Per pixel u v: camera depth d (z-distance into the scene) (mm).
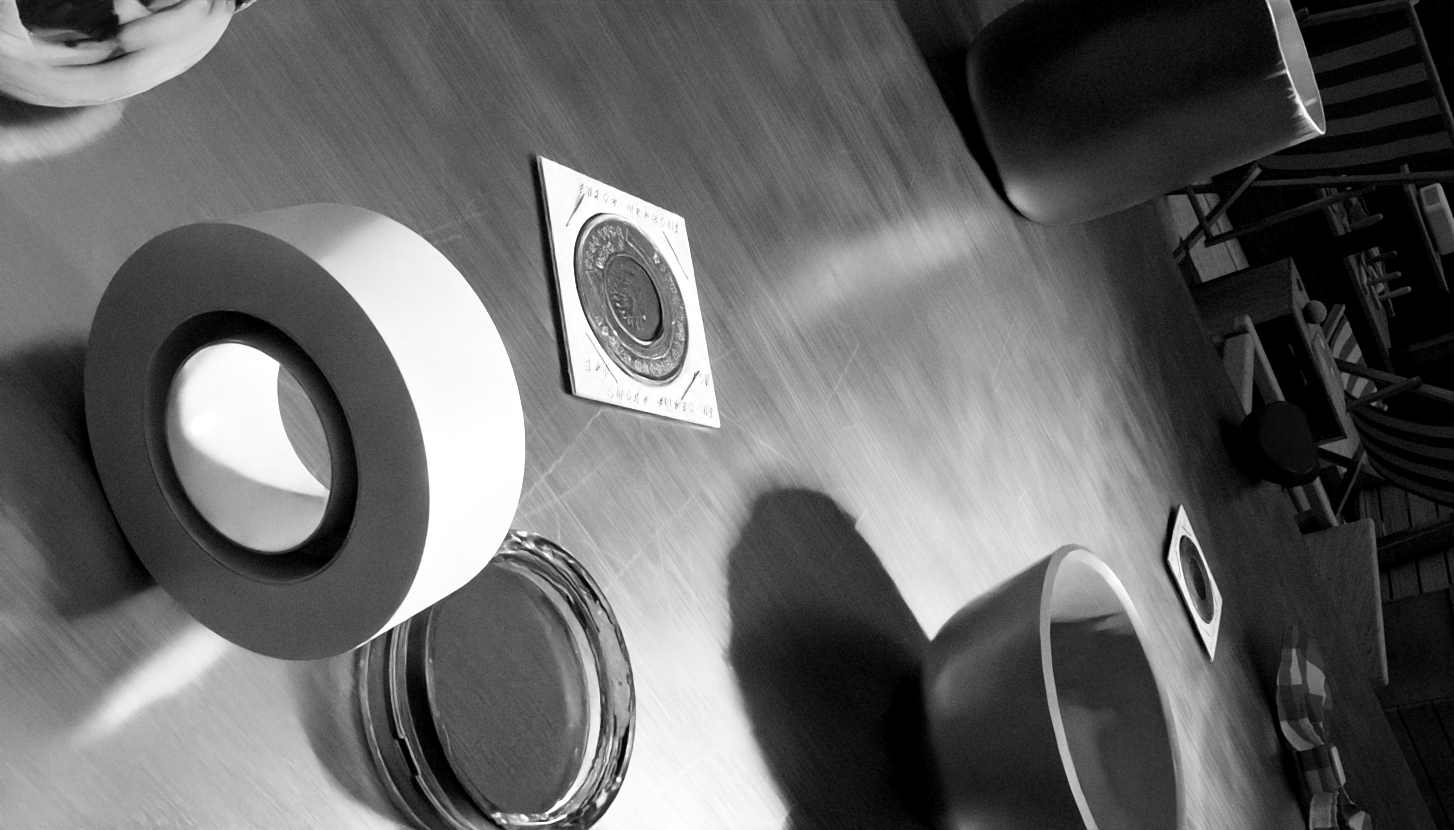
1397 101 4149
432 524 162
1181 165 517
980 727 316
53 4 190
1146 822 355
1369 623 1822
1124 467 581
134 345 175
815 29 437
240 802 188
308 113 237
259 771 192
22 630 170
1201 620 599
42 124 193
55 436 181
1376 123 4233
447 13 278
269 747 194
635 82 333
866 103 455
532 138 291
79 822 169
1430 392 4653
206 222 165
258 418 190
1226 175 6166
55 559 176
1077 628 371
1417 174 4267
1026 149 523
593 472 275
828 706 324
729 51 381
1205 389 750
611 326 290
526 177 285
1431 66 3986
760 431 335
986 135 531
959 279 480
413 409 158
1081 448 540
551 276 282
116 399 179
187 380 176
